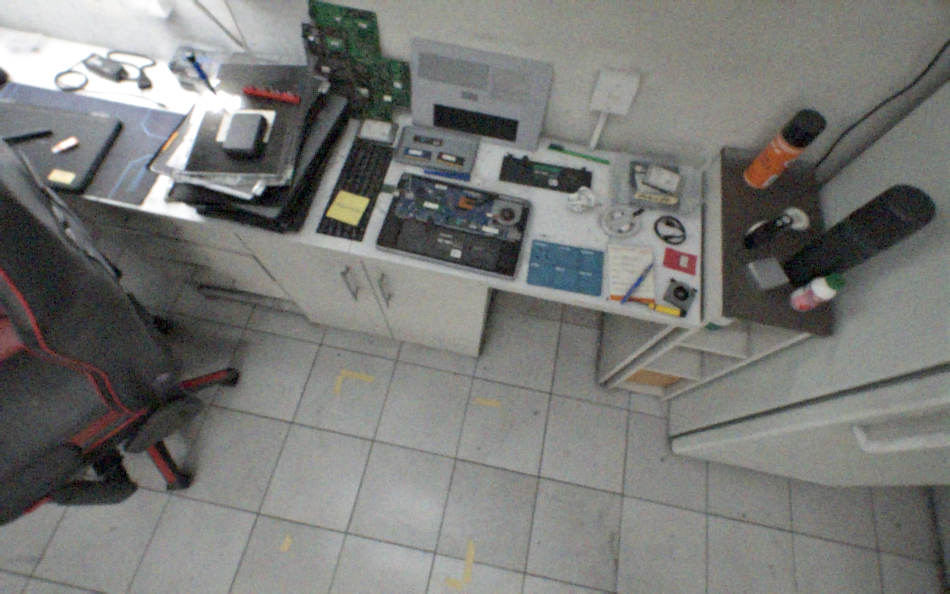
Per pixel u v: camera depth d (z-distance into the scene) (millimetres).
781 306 940
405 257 1032
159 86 1184
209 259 1281
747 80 944
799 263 920
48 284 761
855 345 881
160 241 1231
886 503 1608
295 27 1045
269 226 1014
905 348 774
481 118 1128
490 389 1681
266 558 1426
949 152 769
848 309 917
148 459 1517
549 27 926
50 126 1082
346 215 1059
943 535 1564
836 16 803
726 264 972
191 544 1429
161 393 1118
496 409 1653
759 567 1502
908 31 802
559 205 1114
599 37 924
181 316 1717
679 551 1506
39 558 1390
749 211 1031
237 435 1563
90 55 1175
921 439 749
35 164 1038
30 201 750
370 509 1499
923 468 1084
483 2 907
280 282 1353
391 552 1454
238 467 1524
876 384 830
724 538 1531
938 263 747
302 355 1687
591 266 1050
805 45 858
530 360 1734
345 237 1039
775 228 942
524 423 1640
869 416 825
